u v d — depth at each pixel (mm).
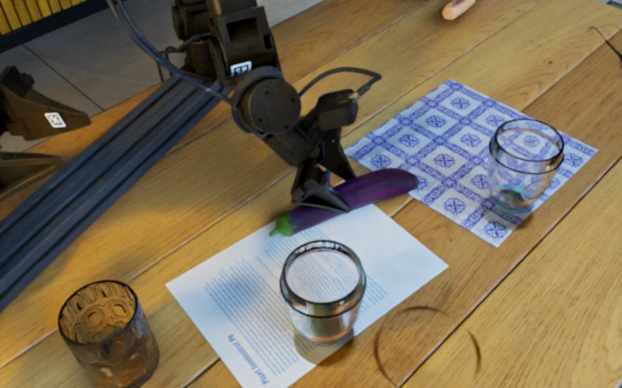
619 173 859
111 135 883
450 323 690
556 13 1184
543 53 1083
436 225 797
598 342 669
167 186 862
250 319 699
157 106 931
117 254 775
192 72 984
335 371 651
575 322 688
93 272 755
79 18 2719
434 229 792
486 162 882
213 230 800
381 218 807
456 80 1032
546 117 954
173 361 664
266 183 862
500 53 1087
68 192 799
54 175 824
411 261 754
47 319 707
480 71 1049
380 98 1002
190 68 993
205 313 706
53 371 659
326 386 639
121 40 2589
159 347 677
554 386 633
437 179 859
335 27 1167
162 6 2796
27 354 674
